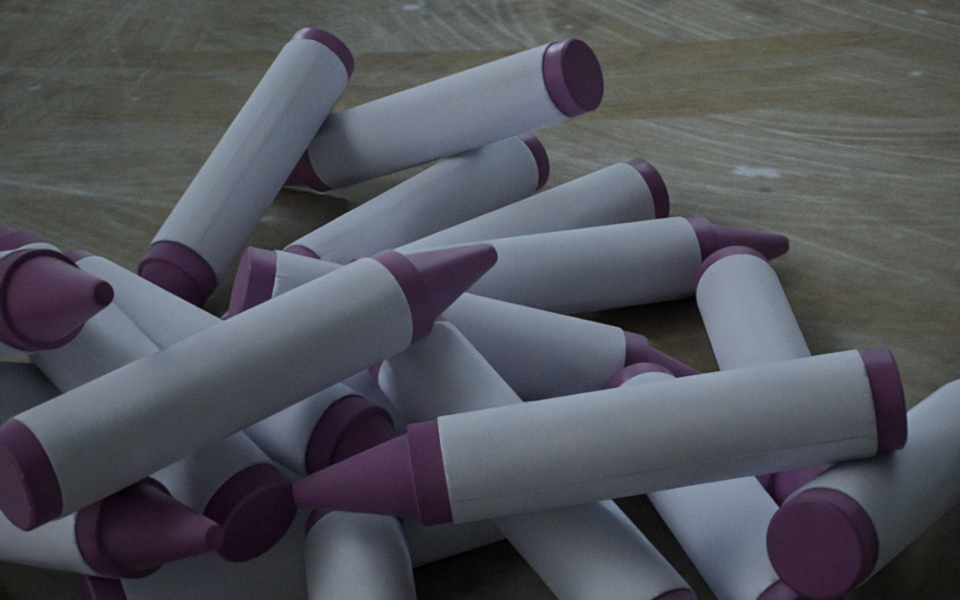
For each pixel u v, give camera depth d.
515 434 0.330
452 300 0.362
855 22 0.576
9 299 0.338
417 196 0.464
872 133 0.513
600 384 0.394
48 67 0.591
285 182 0.504
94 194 0.515
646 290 0.435
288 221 0.494
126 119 0.554
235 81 0.572
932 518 0.342
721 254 0.430
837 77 0.544
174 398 0.328
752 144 0.512
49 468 0.316
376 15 0.607
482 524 0.365
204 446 0.335
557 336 0.393
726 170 0.501
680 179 0.498
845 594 0.321
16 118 0.561
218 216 0.456
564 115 0.458
